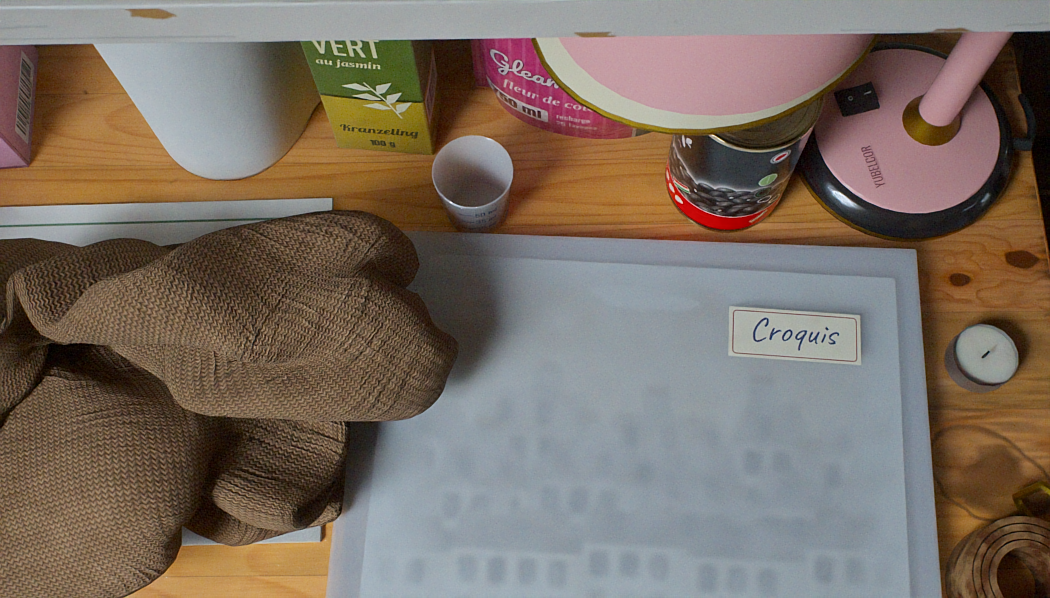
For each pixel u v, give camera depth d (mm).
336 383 570
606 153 705
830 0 299
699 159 616
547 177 700
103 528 538
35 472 553
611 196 695
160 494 543
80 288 573
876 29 311
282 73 645
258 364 580
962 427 644
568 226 688
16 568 554
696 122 463
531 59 634
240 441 591
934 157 672
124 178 702
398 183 699
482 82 717
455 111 716
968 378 642
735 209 651
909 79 691
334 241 587
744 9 302
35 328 575
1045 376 654
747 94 449
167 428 562
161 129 651
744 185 622
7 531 551
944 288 672
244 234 575
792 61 438
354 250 587
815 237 684
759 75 441
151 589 619
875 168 671
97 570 551
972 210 668
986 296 670
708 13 304
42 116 718
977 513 628
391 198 696
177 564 624
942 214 664
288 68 650
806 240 684
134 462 547
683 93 452
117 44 561
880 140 676
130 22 305
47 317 558
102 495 540
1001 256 679
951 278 674
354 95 643
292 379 573
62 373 583
